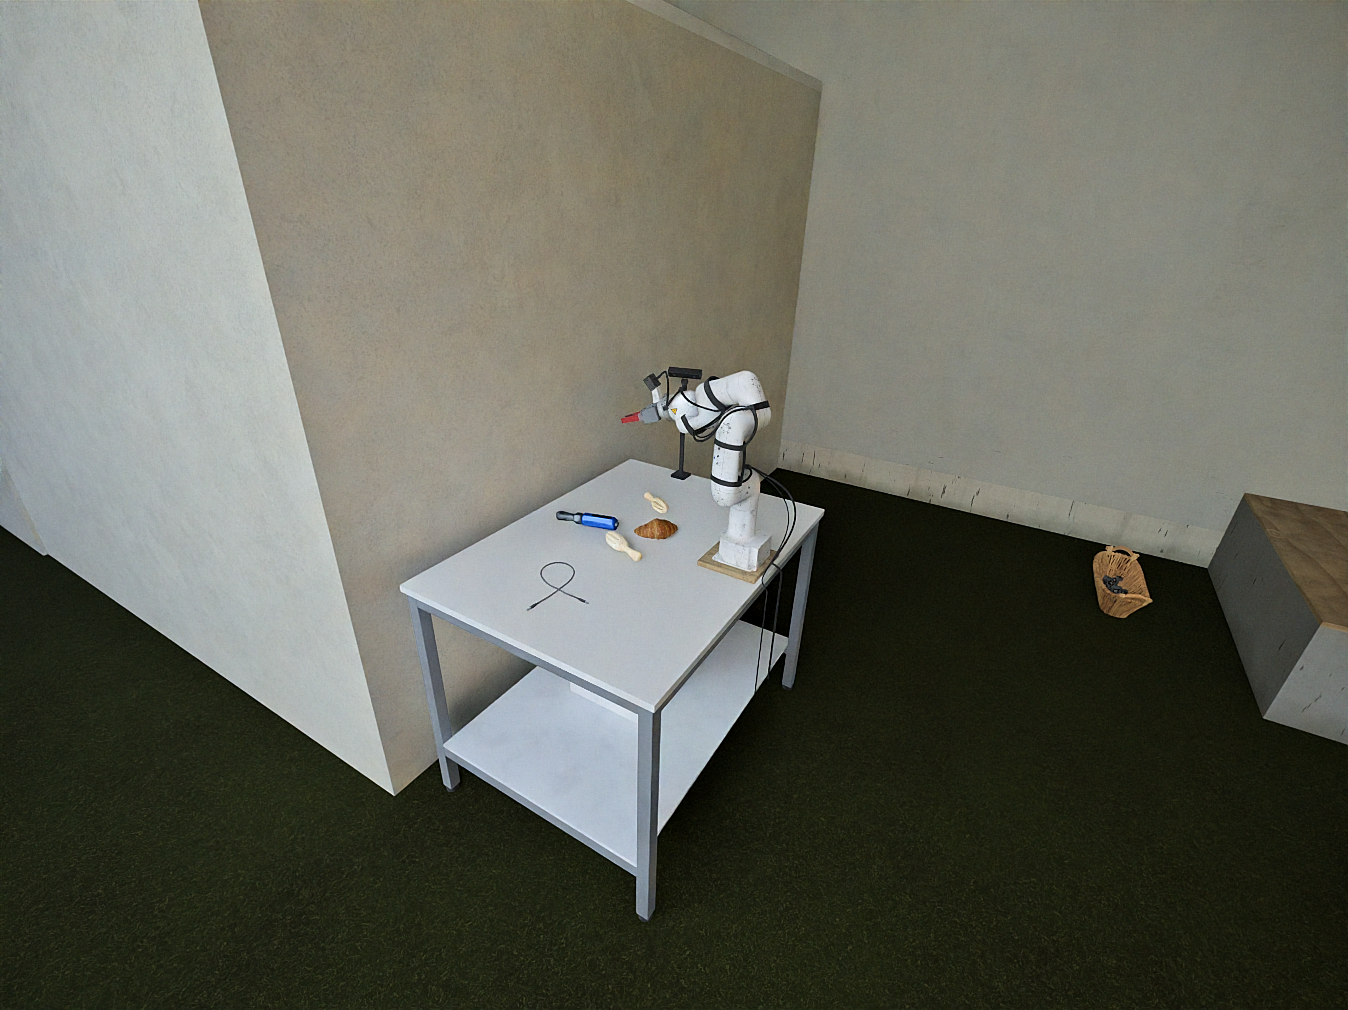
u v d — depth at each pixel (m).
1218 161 2.914
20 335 2.279
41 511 3.087
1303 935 1.739
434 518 1.909
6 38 1.524
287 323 1.393
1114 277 3.268
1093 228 3.238
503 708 2.121
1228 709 2.528
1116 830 2.019
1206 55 2.809
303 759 2.190
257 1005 1.527
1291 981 1.633
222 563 2.084
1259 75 2.750
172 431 1.891
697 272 2.923
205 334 1.561
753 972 1.620
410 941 1.666
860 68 3.504
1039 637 2.923
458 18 1.563
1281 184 2.837
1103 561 3.360
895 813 2.055
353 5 1.345
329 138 1.371
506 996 1.558
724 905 1.773
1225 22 2.743
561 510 2.160
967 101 3.312
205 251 1.418
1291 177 2.813
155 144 1.361
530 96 1.819
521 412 2.125
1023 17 3.076
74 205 1.669
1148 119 2.982
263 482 1.701
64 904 1.730
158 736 2.266
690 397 1.781
